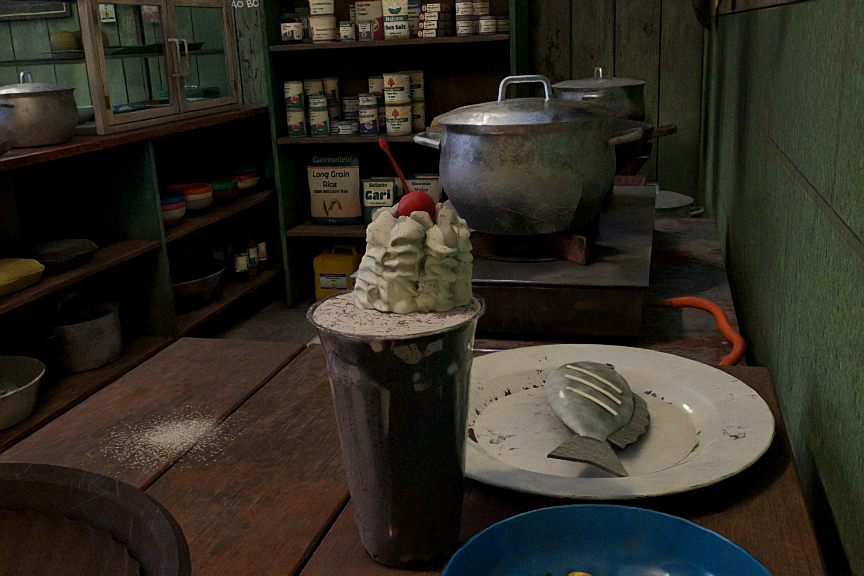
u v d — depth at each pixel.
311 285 3.863
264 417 0.689
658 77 3.344
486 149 1.103
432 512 0.470
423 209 0.451
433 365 0.439
